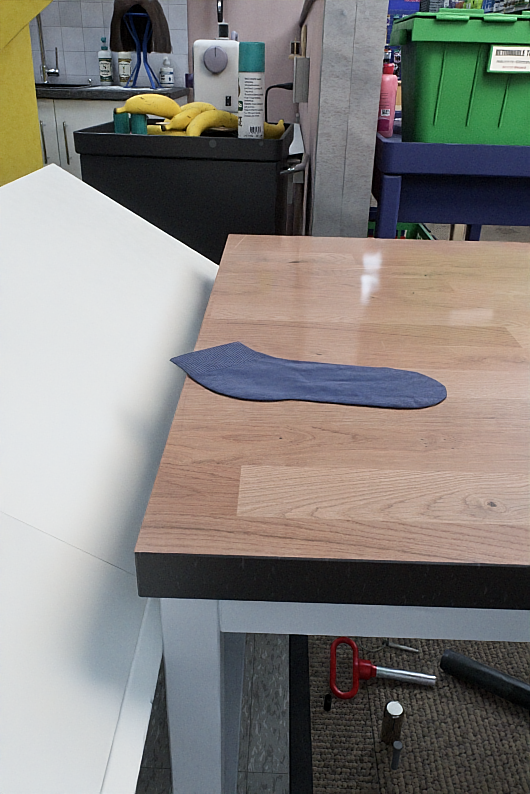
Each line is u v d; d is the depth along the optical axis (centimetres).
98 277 81.3
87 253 85.3
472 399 53.5
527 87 127.9
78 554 44.2
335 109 114.3
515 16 120.2
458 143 134.0
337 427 48.9
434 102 129.9
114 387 63.3
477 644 125.9
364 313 71.2
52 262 77.3
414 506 40.4
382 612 39.1
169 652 41.0
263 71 126.5
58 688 35.8
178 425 48.6
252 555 36.1
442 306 73.8
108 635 40.4
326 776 102.0
